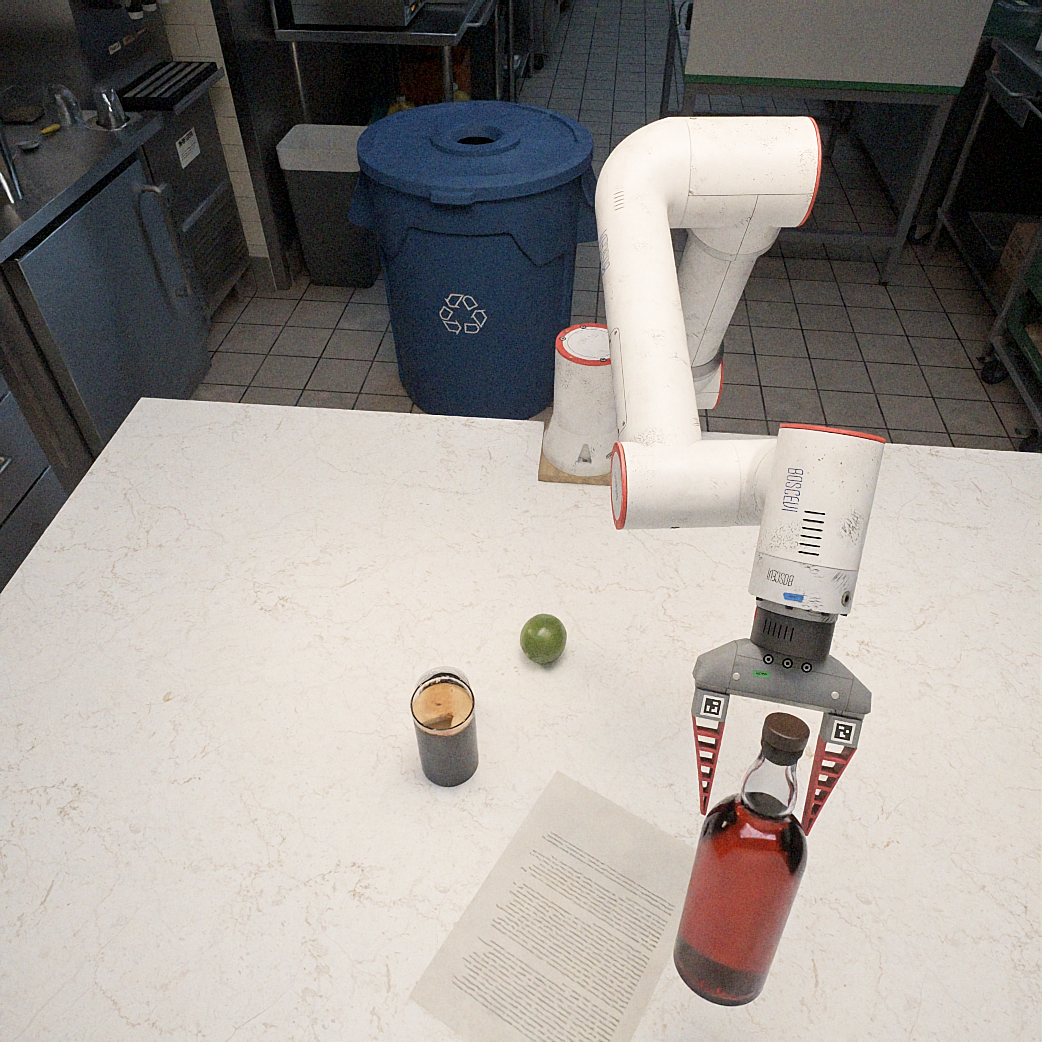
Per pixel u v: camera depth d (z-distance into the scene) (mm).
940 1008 805
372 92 4362
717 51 2885
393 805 957
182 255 2620
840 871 903
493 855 916
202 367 2923
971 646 1125
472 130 2398
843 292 3428
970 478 1377
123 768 988
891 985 820
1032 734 1027
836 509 593
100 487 1351
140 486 1353
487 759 1001
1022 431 2590
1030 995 813
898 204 3719
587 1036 788
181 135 2666
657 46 6055
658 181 848
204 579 1207
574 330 1278
